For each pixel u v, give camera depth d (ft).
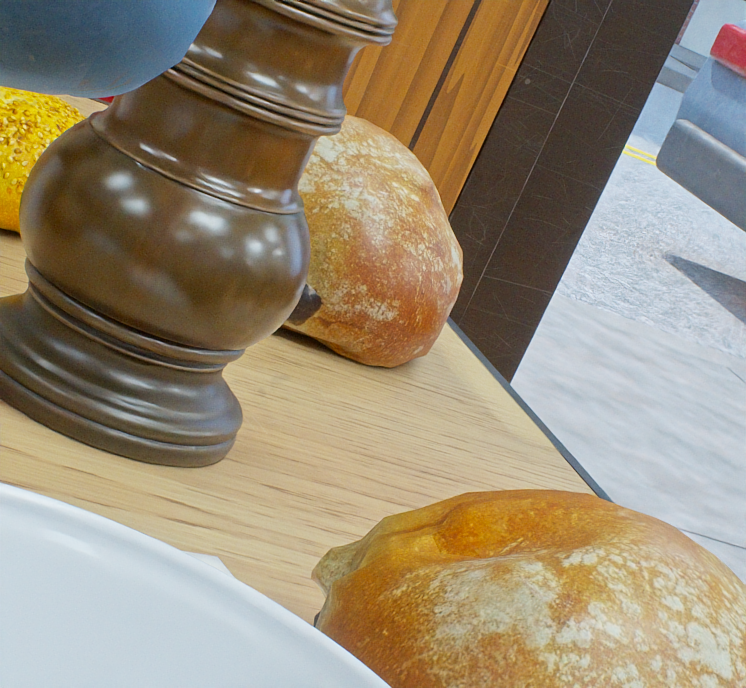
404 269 1.987
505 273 5.158
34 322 1.539
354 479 1.694
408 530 1.204
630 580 1.100
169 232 1.463
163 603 0.727
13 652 0.728
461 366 2.193
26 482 1.392
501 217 4.880
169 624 0.727
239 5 1.449
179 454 1.532
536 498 1.199
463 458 1.881
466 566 1.118
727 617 1.119
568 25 4.736
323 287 1.969
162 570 0.729
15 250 1.888
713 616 1.111
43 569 0.723
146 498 1.458
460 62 4.681
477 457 1.903
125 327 1.502
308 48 1.471
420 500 1.716
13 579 0.722
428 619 1.084
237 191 1.491
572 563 1.106
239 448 1.643
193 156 1.480
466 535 1.170
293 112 1.475
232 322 1.504
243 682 0.720
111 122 1.513
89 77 0.391
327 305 1.971
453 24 4.639
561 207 5.132
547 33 4.728
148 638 0.729
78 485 1.427
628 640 1.070
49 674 0.731
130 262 1.464
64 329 1.522
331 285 1.968
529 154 4.837
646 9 4.988
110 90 0.399
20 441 1.456
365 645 1.099
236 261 1.483
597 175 5.127
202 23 0.398
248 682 0.720
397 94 4.665
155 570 0.729
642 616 1.085
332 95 1.513
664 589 1.105
